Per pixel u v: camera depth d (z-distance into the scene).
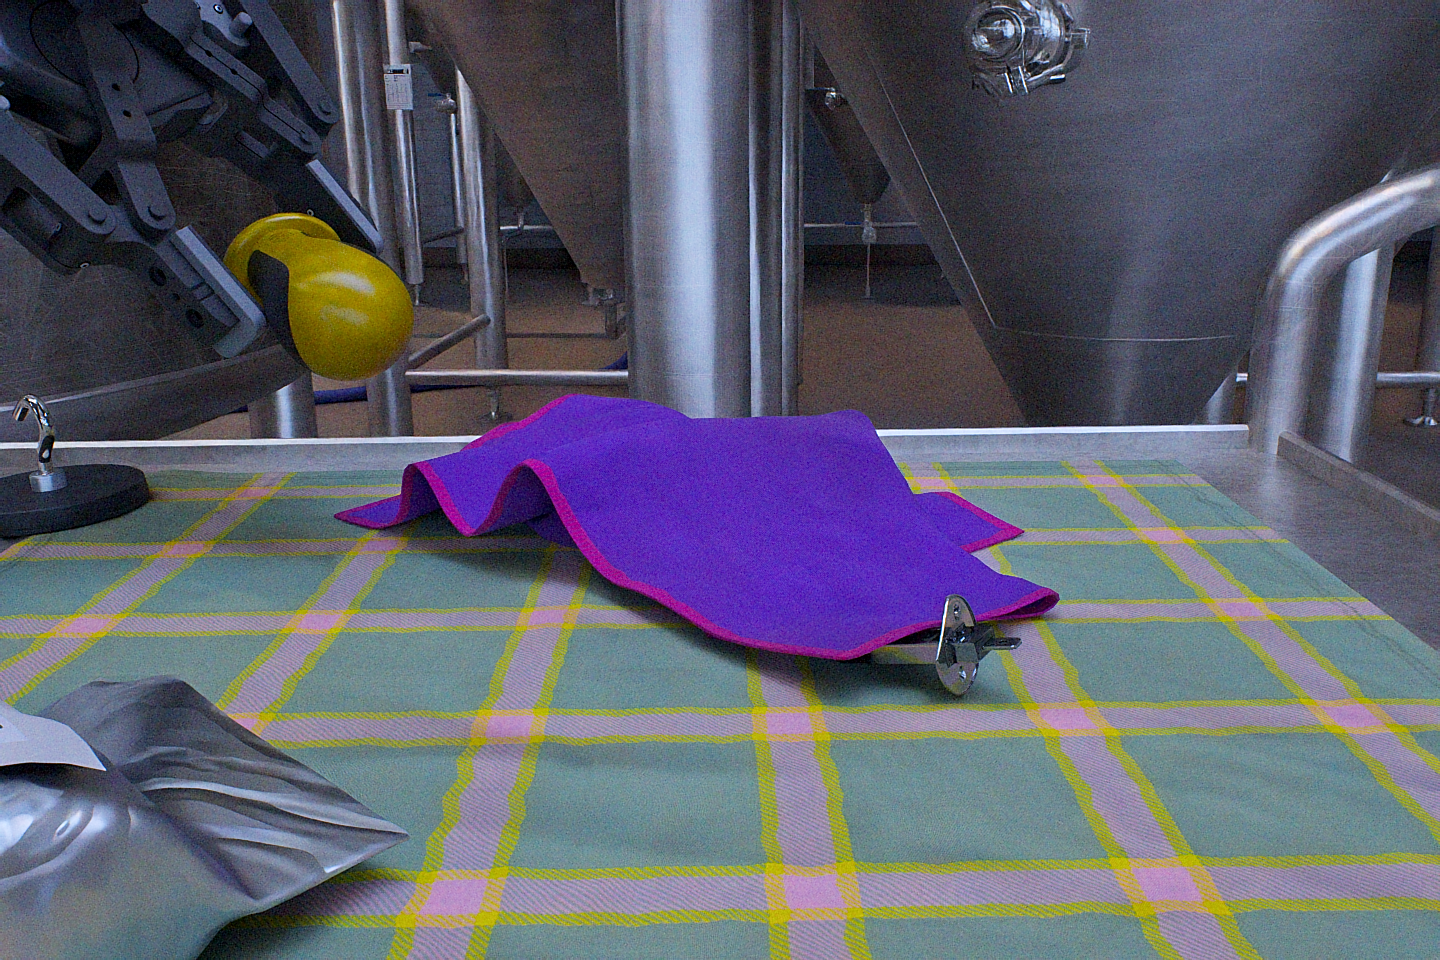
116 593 0.371
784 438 0.395
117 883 0.180
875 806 0.249
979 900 0.219
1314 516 0.429
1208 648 0.321
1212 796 0.251
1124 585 0.366
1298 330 0.496
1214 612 0.345
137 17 0.380
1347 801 0.249
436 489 0.395
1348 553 0.393
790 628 0.325
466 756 0.272
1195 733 0.277
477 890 0.223
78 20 0.359
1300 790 0.253
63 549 0.411
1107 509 0.438
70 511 0.431
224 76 0.395
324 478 0.492
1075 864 0.229
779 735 0.279
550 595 0.364
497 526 0.386
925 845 0.236
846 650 0.290
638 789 0.257
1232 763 0.264
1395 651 0.317
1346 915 0.213
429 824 0.245
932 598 0.350
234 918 0.196
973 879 0.225
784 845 0.236
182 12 0.390
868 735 0.278
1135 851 0.233
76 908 0.176
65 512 0.430
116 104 0.360
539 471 0.361
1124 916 0.214
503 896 0.221
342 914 0.217
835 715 0.288
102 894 0.179
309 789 0.230
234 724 0.247
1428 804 0.247
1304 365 0.500
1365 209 0.486
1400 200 0.482
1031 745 0.273
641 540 0.367
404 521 0.425
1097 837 0.237
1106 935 0.209
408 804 0.253
